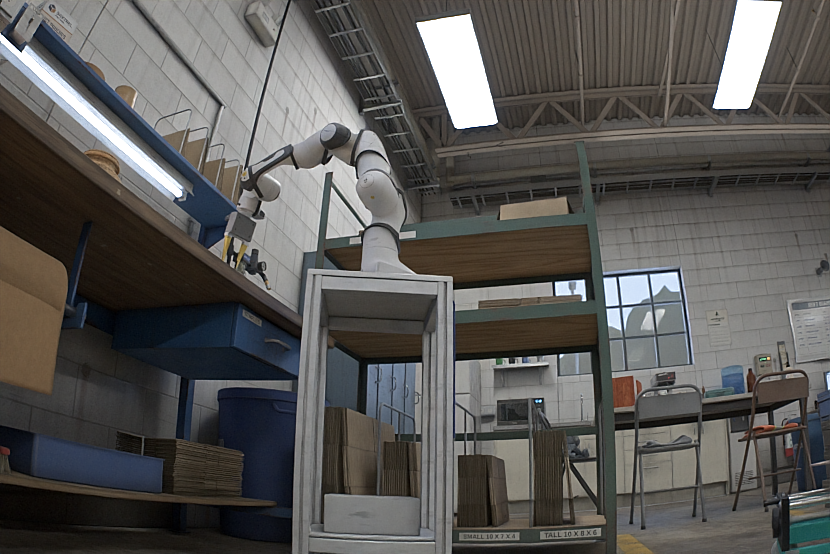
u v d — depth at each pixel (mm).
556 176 6708
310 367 1343
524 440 5184
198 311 1682
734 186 6049
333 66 4404
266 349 1792
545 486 1921
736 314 5590
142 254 1321
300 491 1232
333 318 1759
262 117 3204
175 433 2198
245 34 2980
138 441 1565
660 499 4671
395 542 1211
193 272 1438
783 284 5537
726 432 4664
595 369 2529
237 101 2912
